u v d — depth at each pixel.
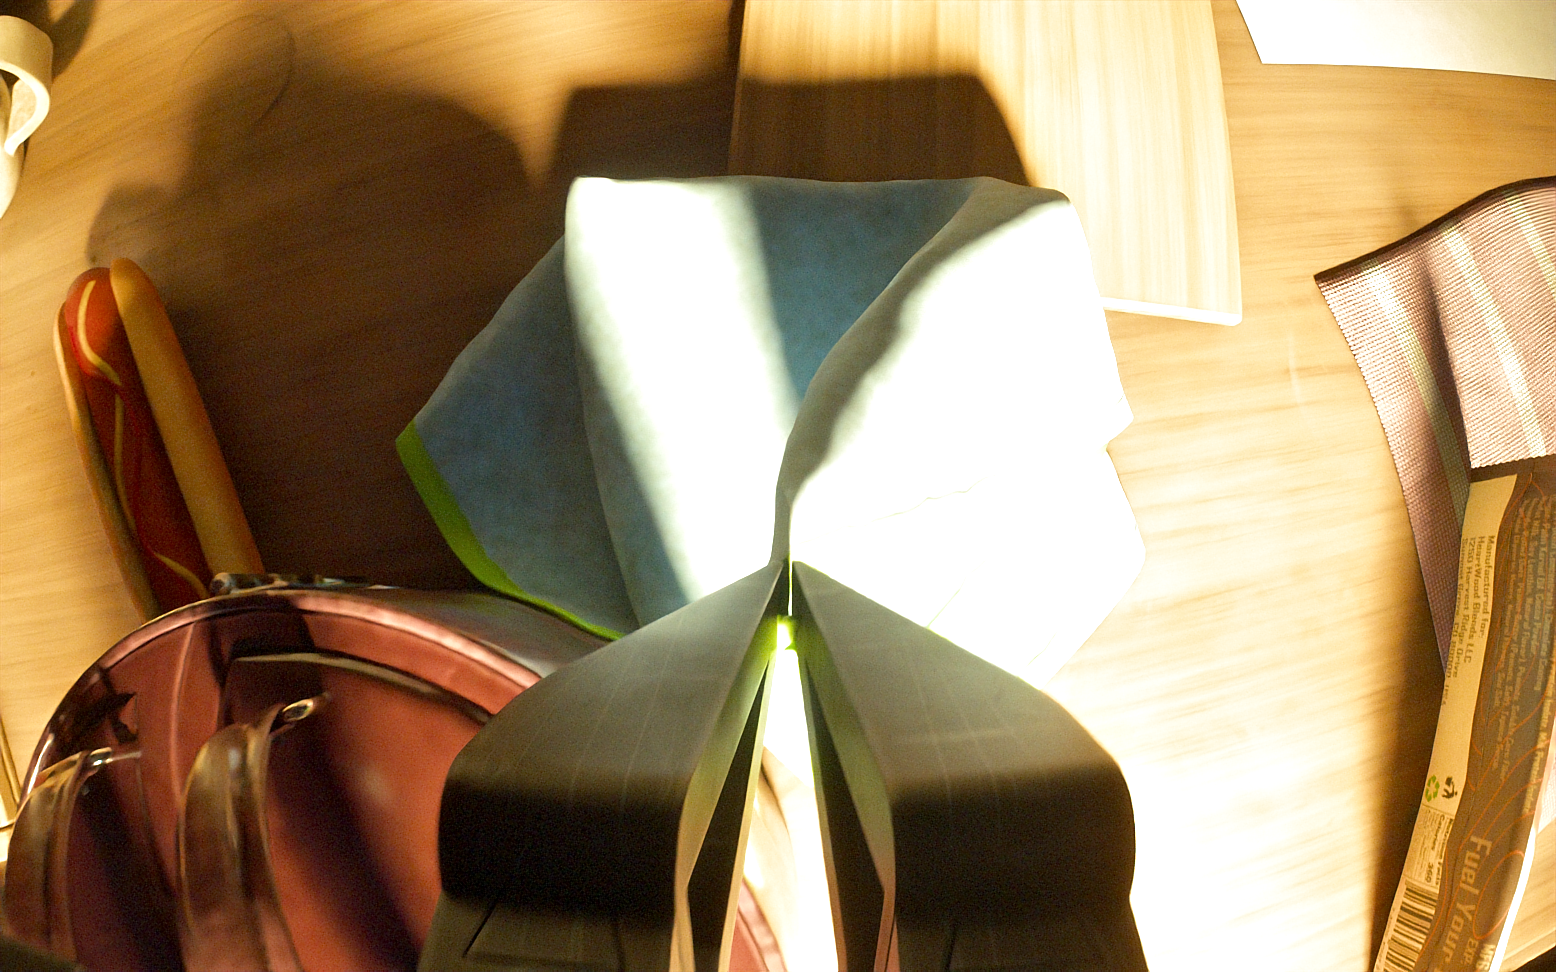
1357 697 0.259
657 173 0.272
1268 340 0.268
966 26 0.261
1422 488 0.262
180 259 0.271
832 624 0.112
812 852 0.256
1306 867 0.255
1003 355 0.210
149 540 0.232
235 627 0.157
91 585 0.262
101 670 0.156
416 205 0.272
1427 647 0.260
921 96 0.259
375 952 0.148
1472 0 0.279
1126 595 0.262
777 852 0.211
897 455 0.183
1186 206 0.257
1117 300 0.254
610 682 0.092
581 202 0.242
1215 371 0.267
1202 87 0.260
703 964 0.097
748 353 0.250
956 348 0.202
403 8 0.278
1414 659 0.260
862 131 0.258
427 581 0.262
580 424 0.263
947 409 0.197
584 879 0.069
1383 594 0.261
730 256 0.245
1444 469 0.263
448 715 0.154
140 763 0.155
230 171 0.273
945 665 0.098
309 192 0.272
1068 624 0.259
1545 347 0.267
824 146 0.258
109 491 0.237
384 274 0.270
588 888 0.069
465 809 0.070
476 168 0.272
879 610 0.117
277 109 0.275
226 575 0.171
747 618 0.115
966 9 0.262
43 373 0.268
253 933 0.110
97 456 0.238
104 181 0.274
